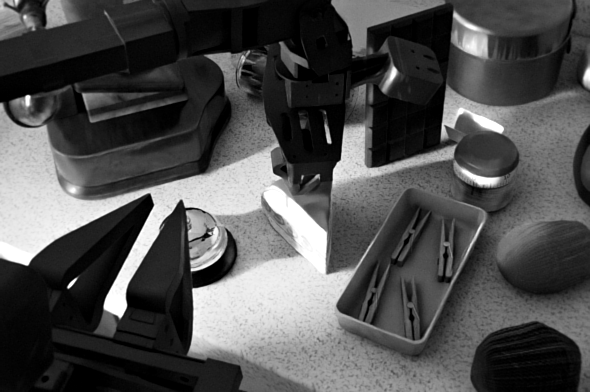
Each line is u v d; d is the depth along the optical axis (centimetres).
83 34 58.0
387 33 79.1
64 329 38.9
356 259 82.5
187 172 90.7
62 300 39.8
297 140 68.3
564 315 76.7
